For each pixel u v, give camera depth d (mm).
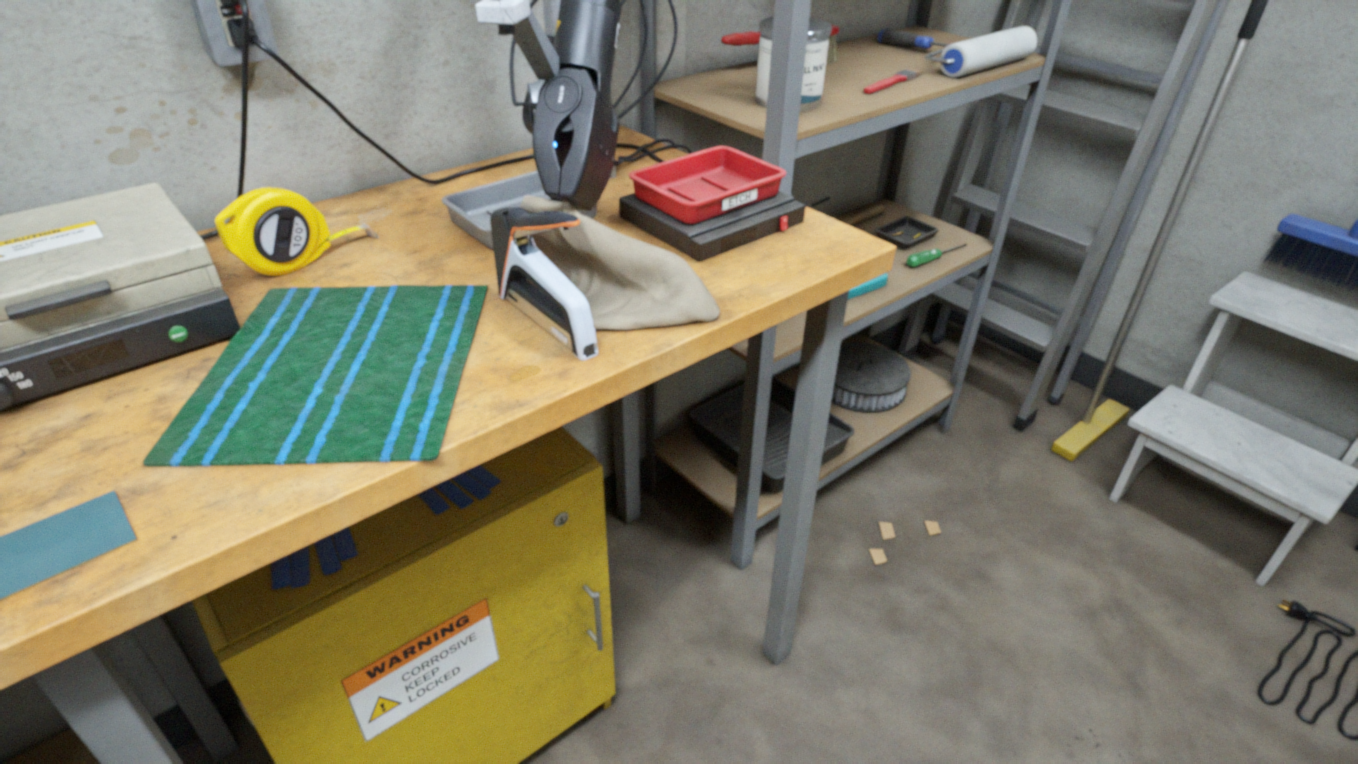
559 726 1358
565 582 1173
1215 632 1631
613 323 849
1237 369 1982
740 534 1687
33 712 1199
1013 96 1922
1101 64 1882
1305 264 1733
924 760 1404
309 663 923
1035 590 1711
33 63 853
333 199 1118
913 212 1955
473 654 1112
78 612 553
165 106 948
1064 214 2174
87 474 663
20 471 665
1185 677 1546
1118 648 1597
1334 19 1596
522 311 877
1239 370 1980
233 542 606
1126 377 2208
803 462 1238
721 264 979
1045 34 1574
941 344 2484
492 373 787
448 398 747
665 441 1875
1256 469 1662
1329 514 1559
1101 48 1947
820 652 1579
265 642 867
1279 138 1739
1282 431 1875
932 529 1845
